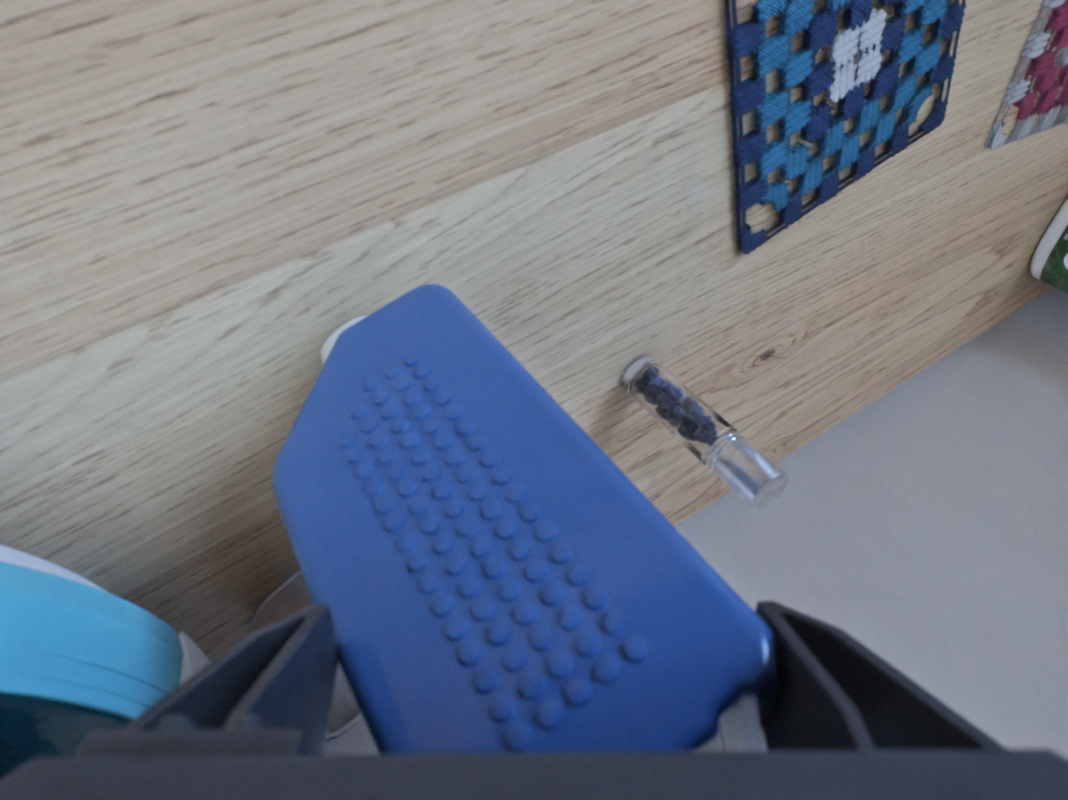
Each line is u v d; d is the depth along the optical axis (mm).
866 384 482
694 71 255
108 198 181
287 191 204
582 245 275
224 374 226
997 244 465
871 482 481
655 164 271
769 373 406
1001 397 518
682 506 443
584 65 230
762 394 415
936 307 471
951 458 486
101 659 178
